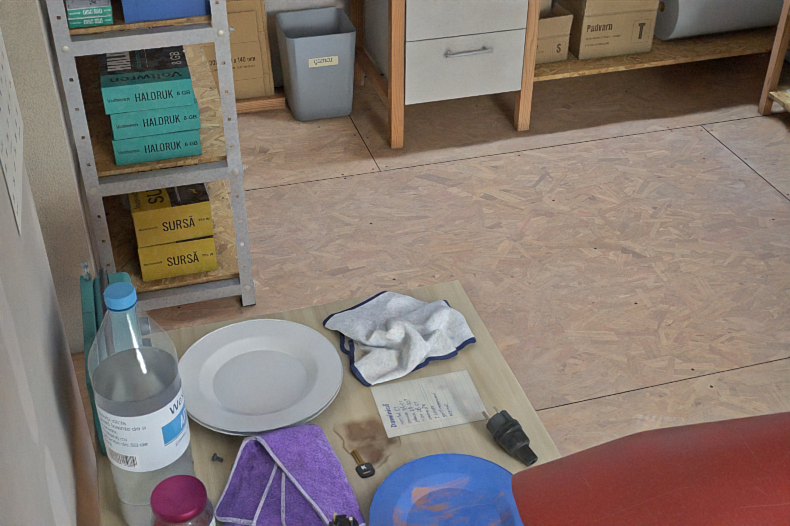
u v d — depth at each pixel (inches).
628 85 157.54
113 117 95.67
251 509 48.21
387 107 139.50
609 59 148.15
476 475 50.21
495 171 134.93
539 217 125.44
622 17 145.73
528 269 116.13
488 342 59.85
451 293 63.87
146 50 100.99
